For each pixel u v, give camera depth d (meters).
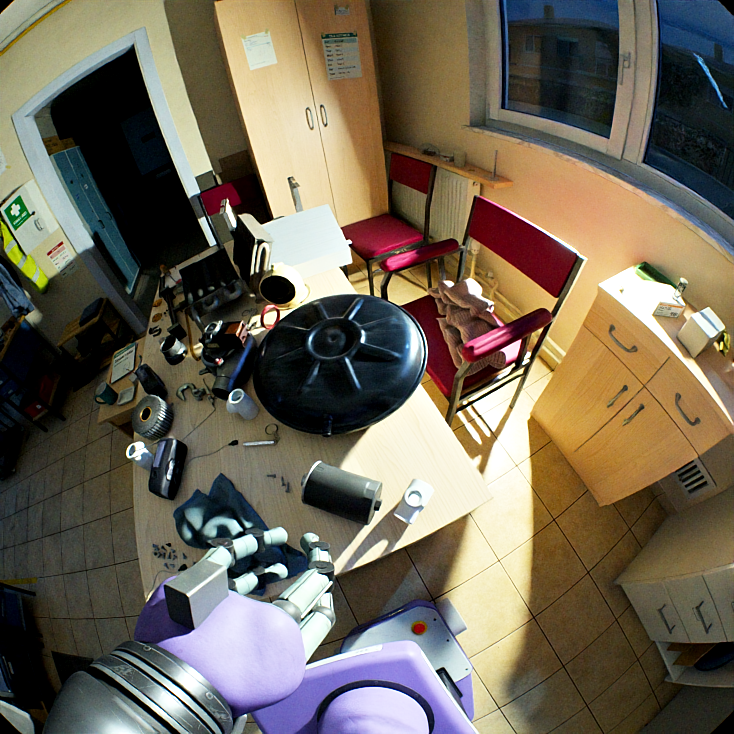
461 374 0.813
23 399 1.618
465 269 1.784
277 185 1.525
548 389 1.092
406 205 1.945
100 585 0.888
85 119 2.061
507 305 1.620
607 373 0.770
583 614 0.701
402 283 2.026
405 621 0.675
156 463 0.495
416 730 0.150
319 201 1.713
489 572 0.914
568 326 1.233
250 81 1.012
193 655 0.067
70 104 1.484
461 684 0.512
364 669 0.266
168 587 0.081
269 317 0.809
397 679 0.251
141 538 0.446
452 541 1.018
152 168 3.361
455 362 0.967
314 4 0.762
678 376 0.512
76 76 0.591
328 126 1.373
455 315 1.002
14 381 1.163
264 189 1.529
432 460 0.510
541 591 0.817
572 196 0.896
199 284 0.801
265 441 0.561
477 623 0.793
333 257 0.891
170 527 0.464
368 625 0.715
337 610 0.892
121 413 1.083
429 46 0.990
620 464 0.796
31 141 0.676
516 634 0.729
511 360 0.978
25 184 0.793
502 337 0.759
